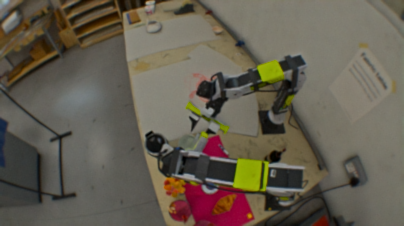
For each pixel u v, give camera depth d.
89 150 1.659
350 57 0.429
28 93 2.173
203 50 1.145
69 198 1.367
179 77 1.017
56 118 1.877
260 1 0.813
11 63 2.331
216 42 1.203
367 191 0.412
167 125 0.856
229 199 0.644
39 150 1.629
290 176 0.320
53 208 1.279
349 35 0.392
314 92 0.701
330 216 0.662
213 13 1.469
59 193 1.381
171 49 1.165
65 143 1.694
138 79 1.020
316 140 0.764
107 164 1.586
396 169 0.256
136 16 1.443
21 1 1.368
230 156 0.774
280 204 0.580
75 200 1.364
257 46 1.049
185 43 1.197
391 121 0.290
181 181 0.681
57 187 1.413
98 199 1.395
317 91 0.679
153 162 0.765
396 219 0.183
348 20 0.364
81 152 1.644
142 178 1.524
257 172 0.346
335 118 0.601
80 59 2.480
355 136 0.493
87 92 2.079
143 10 1.556
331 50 0.514
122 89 2.075
